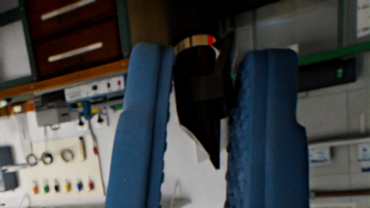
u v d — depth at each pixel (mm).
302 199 97
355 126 2230
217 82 116
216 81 116
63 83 2278
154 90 109
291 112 106
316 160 2246
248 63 113
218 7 126
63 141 3124
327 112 2271
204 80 117
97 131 2981
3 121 3397
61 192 3247
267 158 101
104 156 2999
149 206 99
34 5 2298
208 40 121
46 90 2449
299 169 100
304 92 2299
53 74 2336
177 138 2700
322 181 2354
